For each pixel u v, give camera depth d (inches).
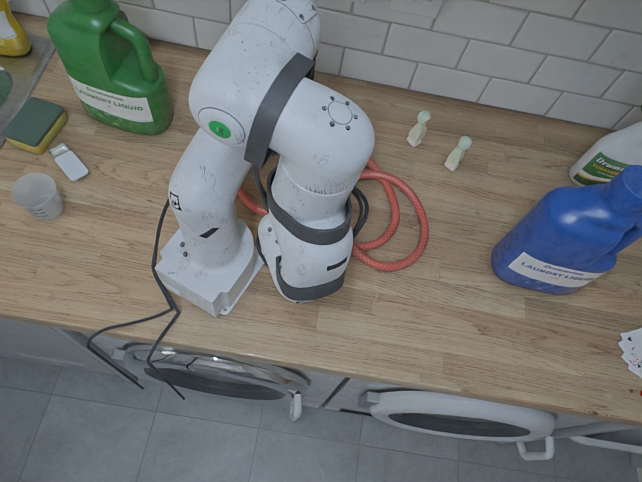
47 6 38.57
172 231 32.90
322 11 35.34
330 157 15.78
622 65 35.81
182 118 37.00
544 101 39.96
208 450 59.84
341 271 21.51
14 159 33.81
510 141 39.93
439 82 39.72
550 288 33.19
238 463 59.61
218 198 22.71
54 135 34.70
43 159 34.08
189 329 30.20
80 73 31.29
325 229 18.87
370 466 61.25
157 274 31.48
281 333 30.79
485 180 37.90
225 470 59.11
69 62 30.75
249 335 30.49
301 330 31.02
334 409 61.72
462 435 53.46
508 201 37.30
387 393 44.59
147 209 33.38
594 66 36.26
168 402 61.65
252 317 31.01
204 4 36.23
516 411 40.42
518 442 50.32
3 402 59.42
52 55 38.11
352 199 35.70
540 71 37.34
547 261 30.25
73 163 33.71
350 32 36.64
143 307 30.45
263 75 15.40
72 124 35.61
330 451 61.45
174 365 39.62
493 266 34.15
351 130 15.77
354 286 32.76
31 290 30.08
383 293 32.79
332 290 22.49
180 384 51.15
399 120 39.48
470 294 33.53
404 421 52.44
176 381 50.73
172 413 61.15
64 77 37.34
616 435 63.12
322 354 30.52
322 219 19.54
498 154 39.18
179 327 30.18
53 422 59.13
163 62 39.14
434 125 39.69
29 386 60.53
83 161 34.39
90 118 36.02
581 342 32.98
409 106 40.25
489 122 40.55
